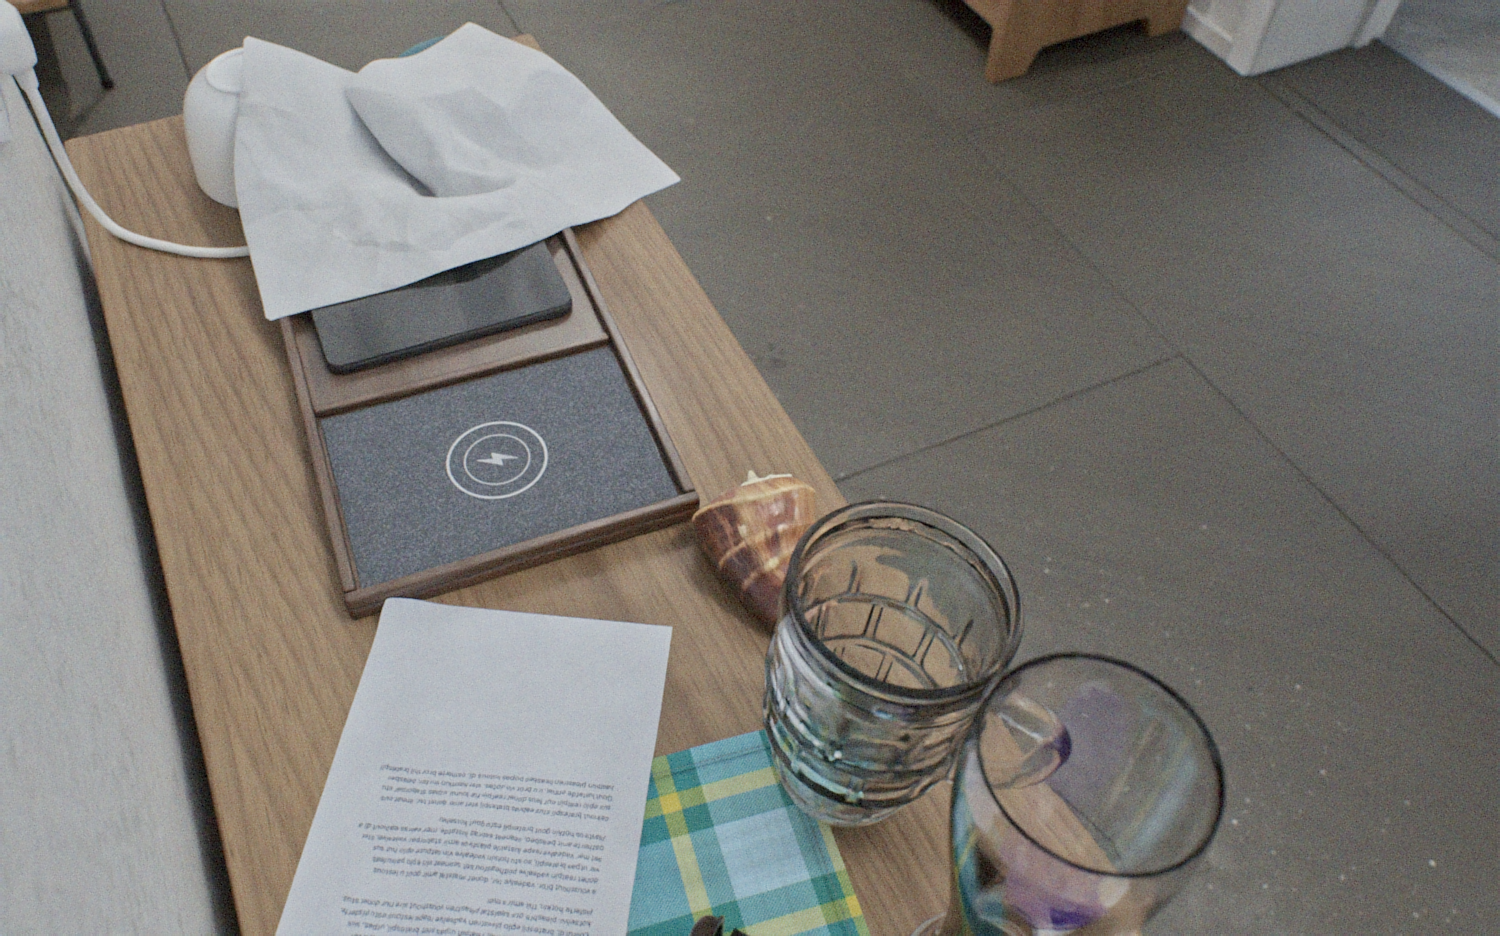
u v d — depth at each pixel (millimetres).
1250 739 1484
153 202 864
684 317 792
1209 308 1953
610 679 624
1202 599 1608
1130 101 2304
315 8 2510
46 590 476
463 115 858
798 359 1885
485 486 690
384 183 824
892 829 575
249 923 549
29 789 378
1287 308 1952
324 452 707
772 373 1866
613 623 645
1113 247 2046
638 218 855
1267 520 1689
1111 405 1822
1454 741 1485
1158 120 2266
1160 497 1714
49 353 651
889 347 1901
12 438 506
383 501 683
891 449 1770
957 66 2382
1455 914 1359
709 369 763
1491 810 1432
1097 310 1952
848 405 1824
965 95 2321
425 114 841
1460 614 1595
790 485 637
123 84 2341
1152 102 2301
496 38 926
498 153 868
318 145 839
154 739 581
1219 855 1395
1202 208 2107
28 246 703
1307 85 2332
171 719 639
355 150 858
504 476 694
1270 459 1756
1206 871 1383
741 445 723
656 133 2250
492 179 830
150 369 763
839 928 543
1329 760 1468
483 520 674
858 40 2438
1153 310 1951
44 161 897
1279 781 1450
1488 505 1706
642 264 825
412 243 784
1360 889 1373
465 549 662
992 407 1822
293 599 656
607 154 896
